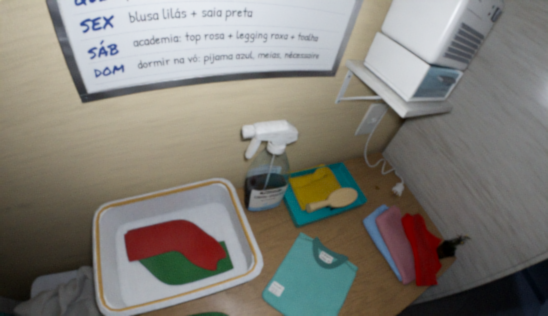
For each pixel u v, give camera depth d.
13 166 0.271
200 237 0.472
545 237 0.309
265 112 0.442
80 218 0.452
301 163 0.653
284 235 0.523
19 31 0.158
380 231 0.528
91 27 0.197
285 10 0.280
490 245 0.449
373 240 0.535
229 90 0.369
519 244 0.371
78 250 0.554
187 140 0.417
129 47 0.238
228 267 0.441
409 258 0.489
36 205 0.357
